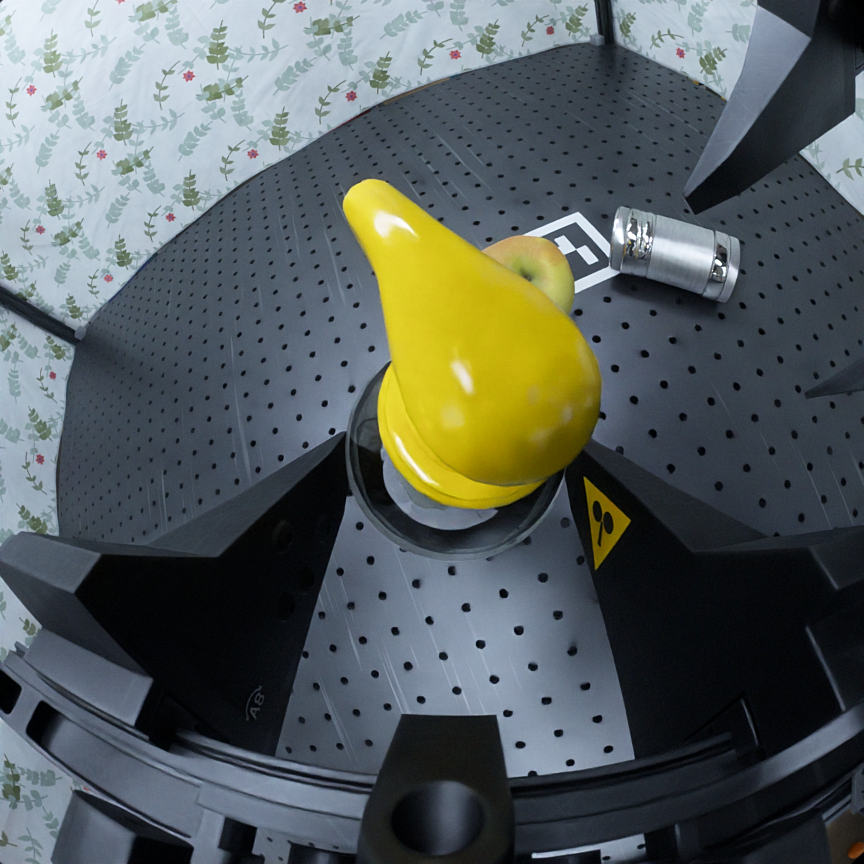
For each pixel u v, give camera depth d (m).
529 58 0.411
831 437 0.179
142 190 0.420
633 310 0.255
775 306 0.217
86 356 0.521
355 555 0.265
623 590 0.067
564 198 0.303
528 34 0.377
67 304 0.509
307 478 0.080
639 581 0.061
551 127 0.339
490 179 0.335
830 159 0.195
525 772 0.185
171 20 0.218
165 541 0.055
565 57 0.389
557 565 0.224
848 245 0.198
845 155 0.170
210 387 0.363
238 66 0.321
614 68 0.354
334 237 0.372
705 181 0.060
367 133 0.433
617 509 0.069
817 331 0.200
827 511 0.169
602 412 0.244
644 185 0.283
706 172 0.059
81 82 0.222
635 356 0.246
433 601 0.240
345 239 0.366
